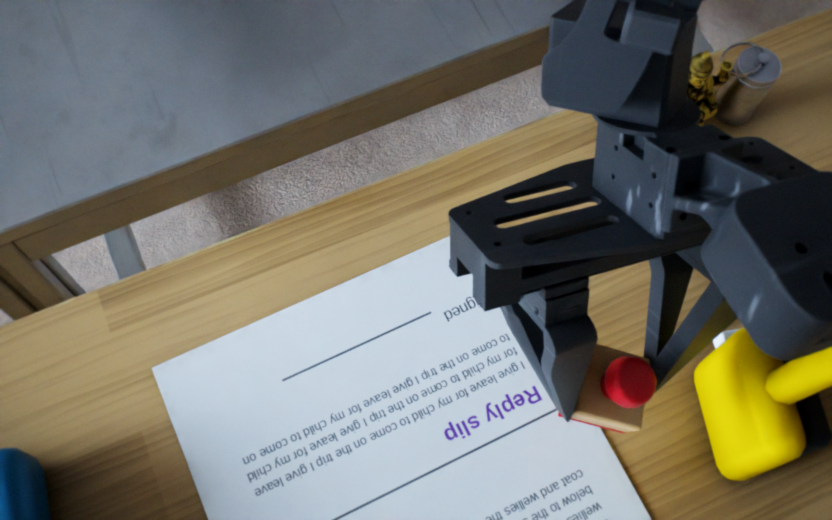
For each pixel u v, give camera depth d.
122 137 0.571
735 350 0.428
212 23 0.608
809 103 0.568
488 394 0.487
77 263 1.371
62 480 0.465
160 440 0.475
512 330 0.381
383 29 0.609
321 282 0.513
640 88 0.312
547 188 0.355
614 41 0.294
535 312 0.345
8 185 0.555
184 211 1.410
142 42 0.600
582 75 0.306
